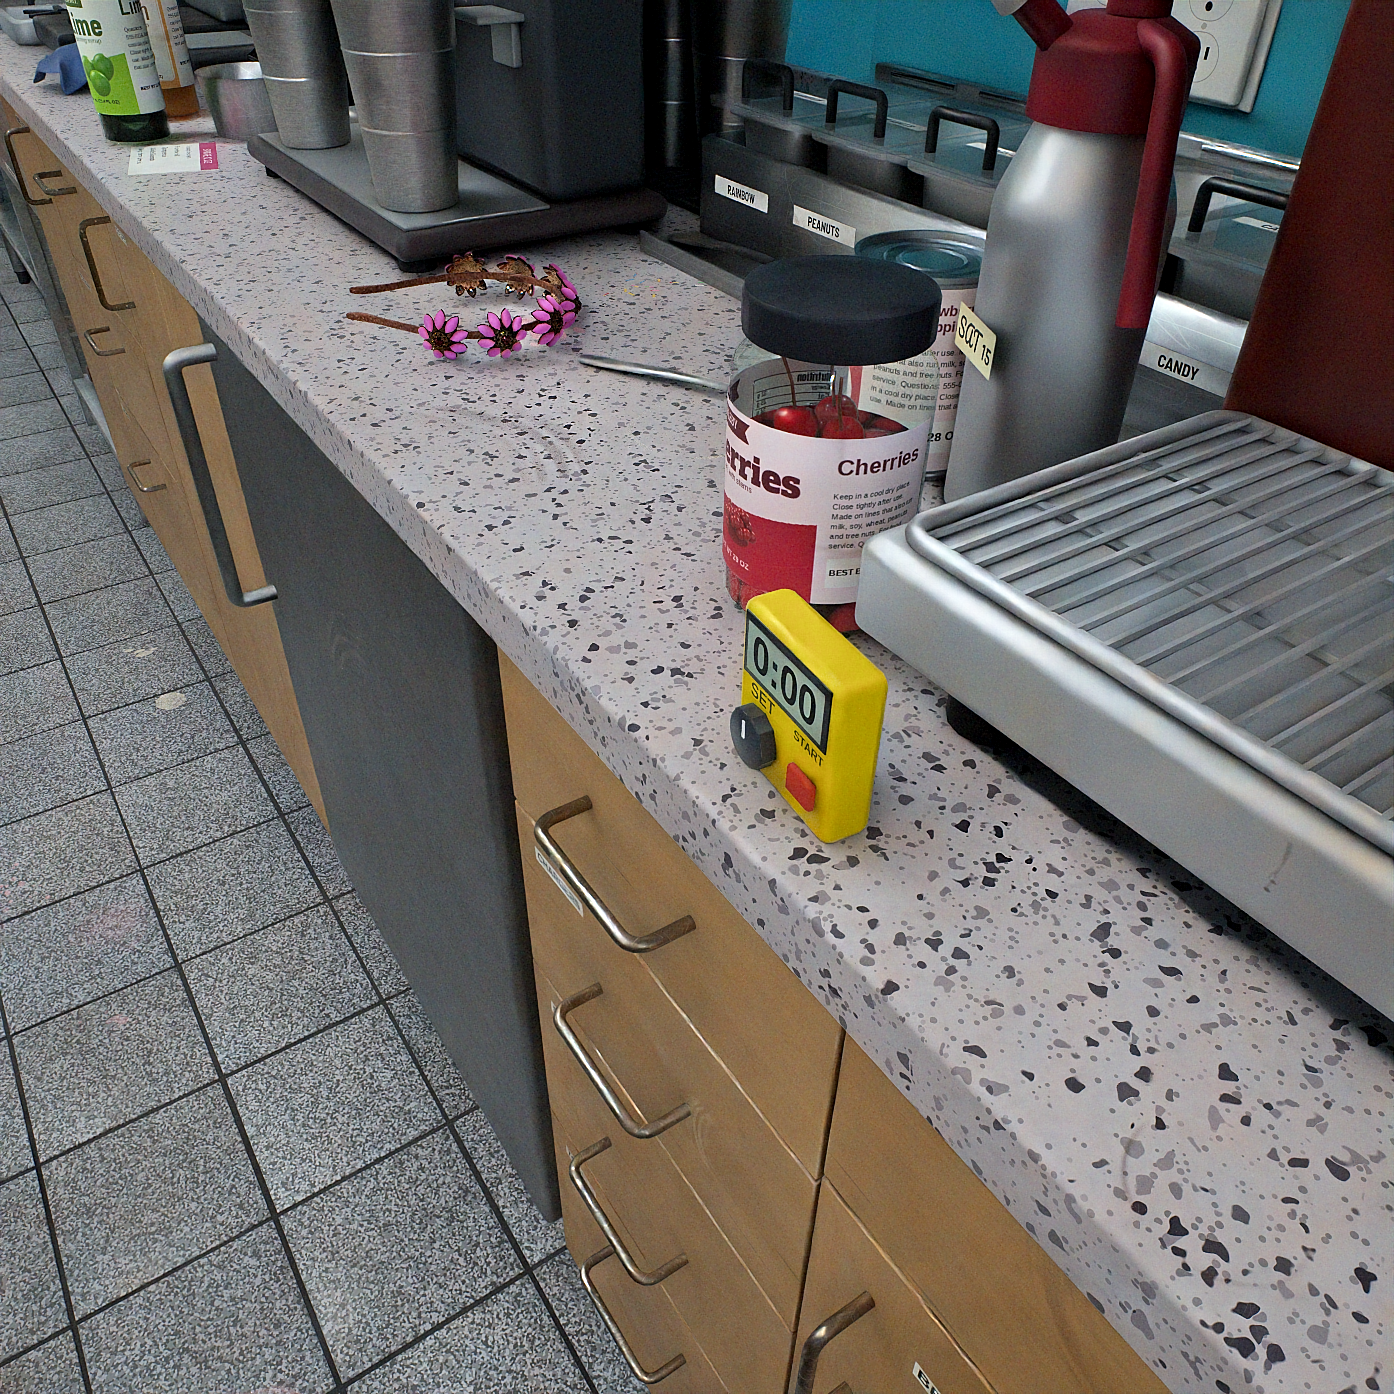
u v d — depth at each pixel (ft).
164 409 4.935
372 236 3.110
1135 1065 1.155
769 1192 1.936
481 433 2.299
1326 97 1.485
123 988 4.827
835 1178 1.685
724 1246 2.248
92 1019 4.694
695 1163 2.226
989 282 1.781
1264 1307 0.968
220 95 4.147
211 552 5.218
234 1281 3.870
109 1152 4.234
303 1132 4.309
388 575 2.558
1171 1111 1.114
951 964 1.253
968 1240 1.409
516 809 2.444
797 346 1.487
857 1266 1.726
